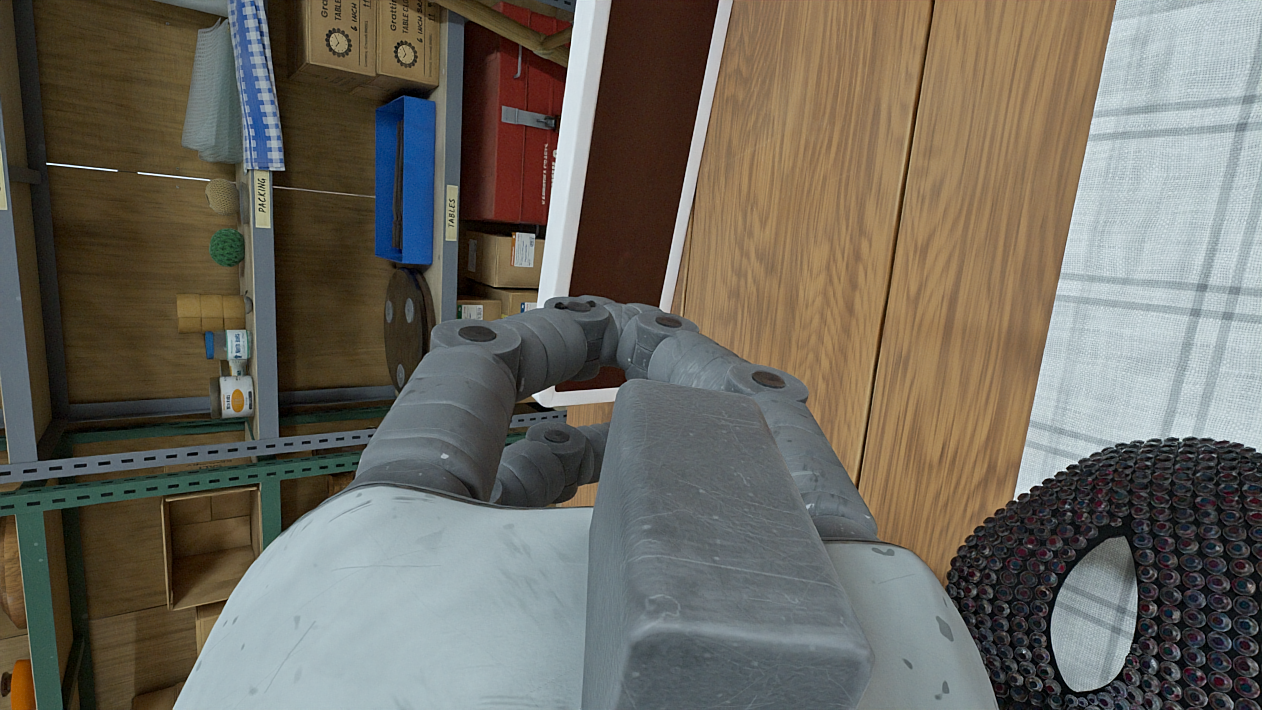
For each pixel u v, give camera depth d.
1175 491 0.190
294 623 0.059
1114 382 0.229
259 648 0.059
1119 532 0.194
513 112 1.729
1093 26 0.231
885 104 0.300
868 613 0.067
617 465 0.050
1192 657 0.167
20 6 1.439
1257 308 0.198
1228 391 0.204
